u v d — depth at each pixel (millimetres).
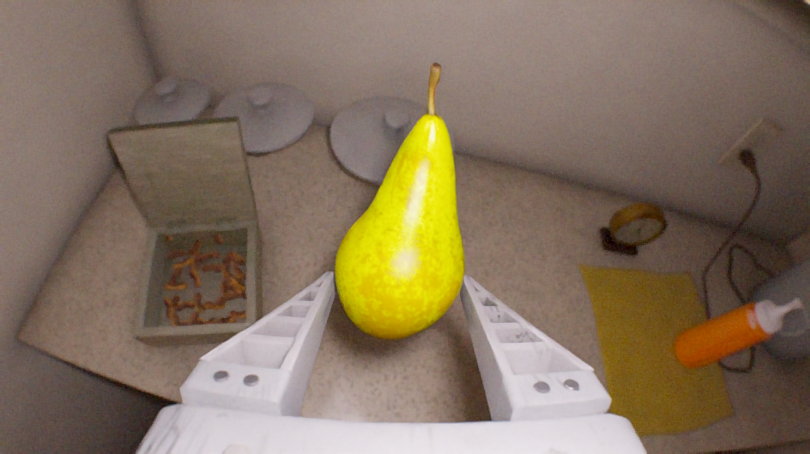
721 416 406
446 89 506
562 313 469
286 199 495
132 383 324
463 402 385
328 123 587
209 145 337
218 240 411
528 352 107
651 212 470
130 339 349
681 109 456
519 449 66
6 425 291
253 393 81
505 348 107
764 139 450
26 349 329
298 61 491
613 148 544
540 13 390
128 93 463
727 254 601
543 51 432
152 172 339
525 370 109
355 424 73
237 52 483
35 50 282
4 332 296
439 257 139
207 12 428
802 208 562
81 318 345
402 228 138
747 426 402
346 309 148
